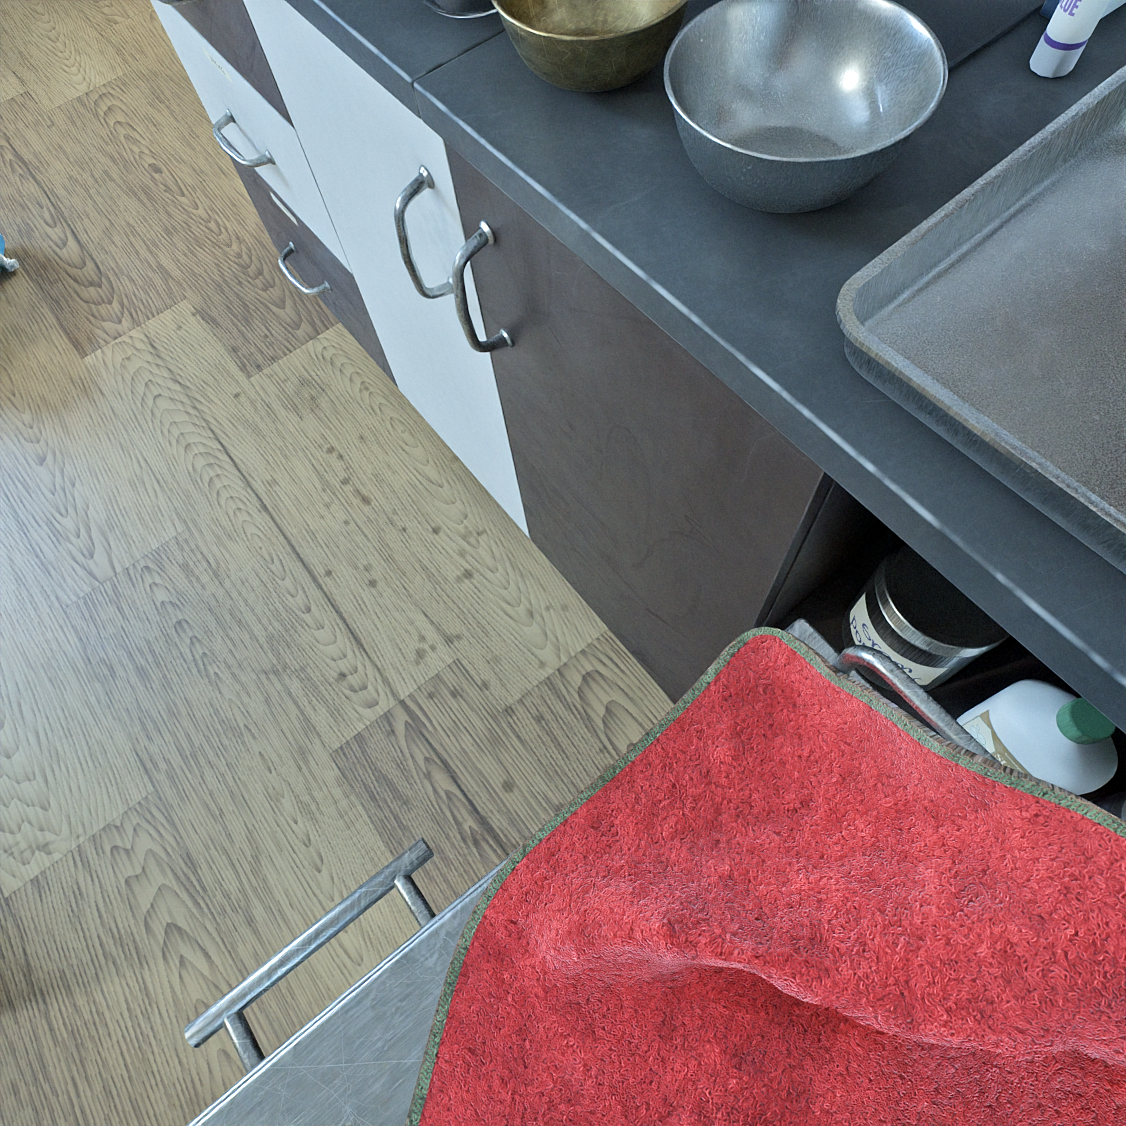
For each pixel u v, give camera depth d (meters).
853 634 0.699
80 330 1.632
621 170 0.473
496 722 1.195
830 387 0.391
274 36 0.783
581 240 0.467
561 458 0.842
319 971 1.065
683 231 0.446
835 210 0.444
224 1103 0.288
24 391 1.570
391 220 0.829
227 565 1.355
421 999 0.297
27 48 2.093
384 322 1.150
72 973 1.090
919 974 0.251
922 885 0.269
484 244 0.635
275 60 0.827
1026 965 0.241
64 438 1.509
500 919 0.302
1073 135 0.422
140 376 1.562
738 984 0.286
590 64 0.464
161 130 1.902
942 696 0.703
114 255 1.723
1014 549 0.345
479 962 0.297
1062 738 0.561
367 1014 0.296
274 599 1.319
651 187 0.464
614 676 1.211
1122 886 0.240
